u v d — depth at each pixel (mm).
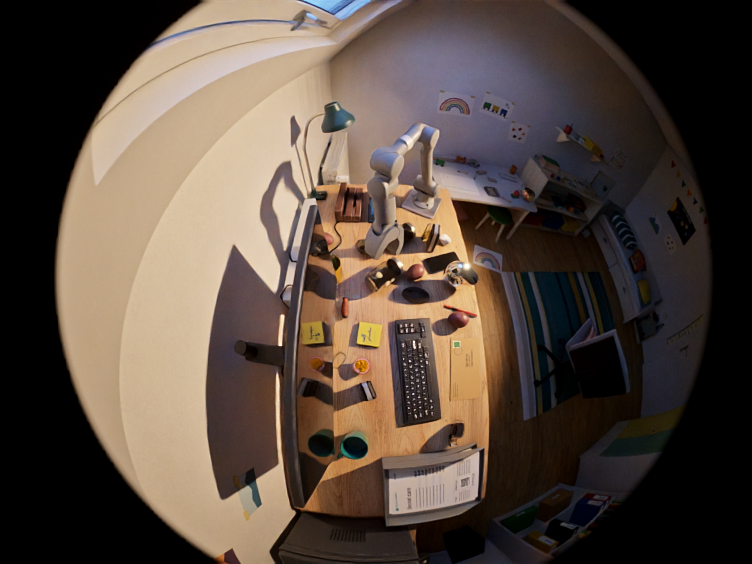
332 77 1057
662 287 1060
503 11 361
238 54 130
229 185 376
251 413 423
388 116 1411
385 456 547
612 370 587
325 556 166
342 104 1286
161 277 201
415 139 528
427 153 675
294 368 269
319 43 380
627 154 1003
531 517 540
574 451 928
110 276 73
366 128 1509
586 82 601
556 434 1069
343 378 671
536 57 656
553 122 1175
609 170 1368
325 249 496
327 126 653
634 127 608
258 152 476
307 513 409
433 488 437
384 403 639
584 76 557
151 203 135
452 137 1567
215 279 359
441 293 833
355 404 632
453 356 721
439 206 1051
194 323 281
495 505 800
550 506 516
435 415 613
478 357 720
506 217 1706
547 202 1719
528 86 946
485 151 1658
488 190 1512
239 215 441
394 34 750
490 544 465
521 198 1543
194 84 84
